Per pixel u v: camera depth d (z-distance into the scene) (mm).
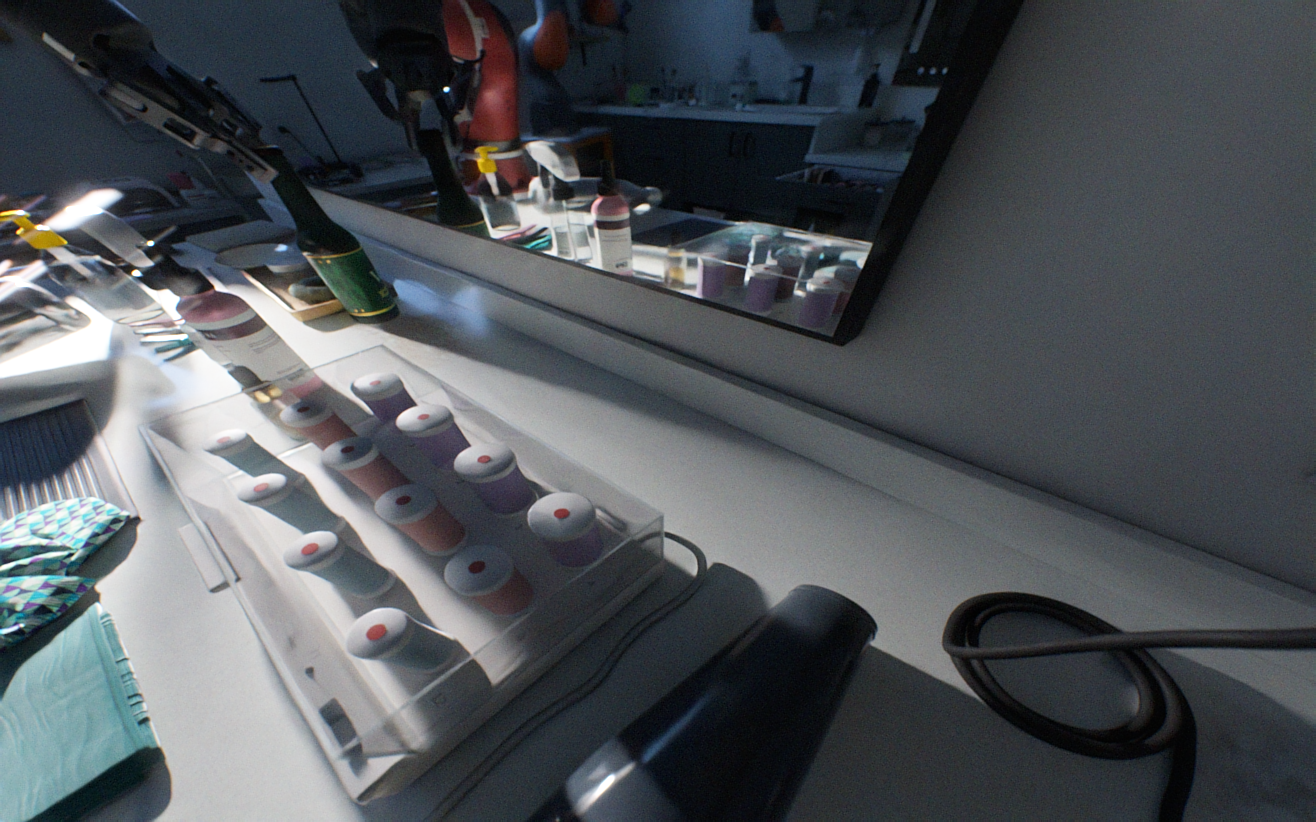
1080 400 227
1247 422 192
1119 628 261
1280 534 213
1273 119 138
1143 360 199
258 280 704
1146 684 231
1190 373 192
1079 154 168
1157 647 139
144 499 357
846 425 325
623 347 433
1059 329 211
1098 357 209
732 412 395
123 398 467
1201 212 160
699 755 167
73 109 1516
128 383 489
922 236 220
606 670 245
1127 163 162
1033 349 224
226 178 1672
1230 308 172
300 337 562
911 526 320
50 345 561
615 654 251
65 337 577
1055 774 210
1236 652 249
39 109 1473
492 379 478
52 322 497
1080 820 197
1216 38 135
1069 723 225
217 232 863
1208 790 204
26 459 395
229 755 223
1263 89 136
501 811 204
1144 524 250
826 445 348
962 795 205
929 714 230
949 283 227
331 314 607
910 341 261
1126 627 261
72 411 449
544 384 469
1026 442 260
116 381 493
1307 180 142
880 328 267
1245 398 187
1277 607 222
